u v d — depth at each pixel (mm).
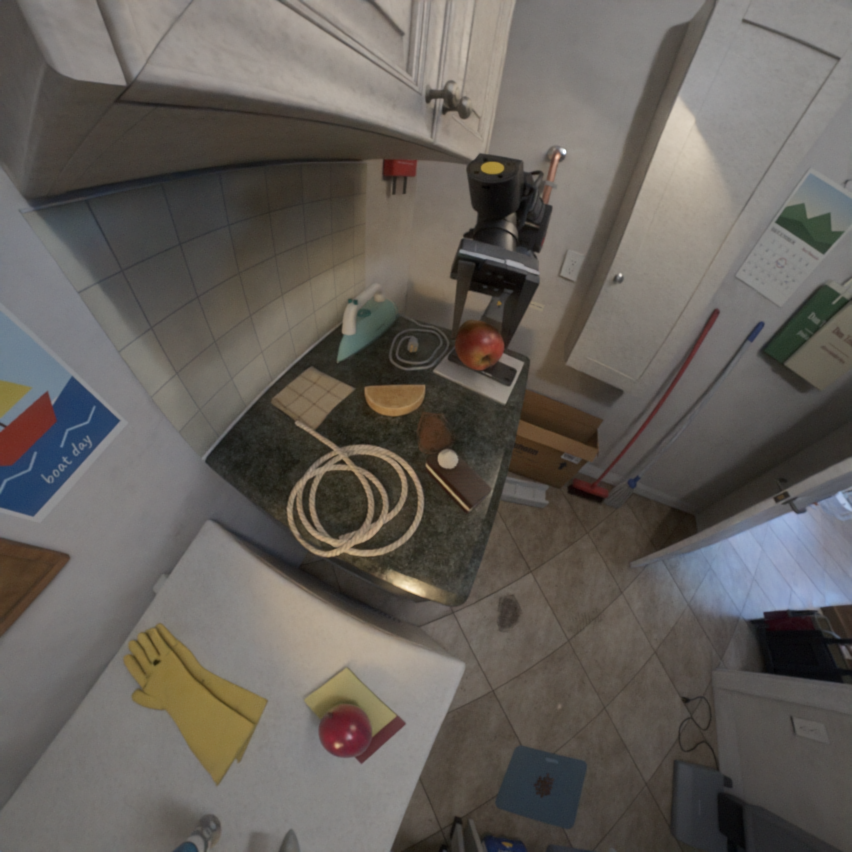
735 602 906
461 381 680
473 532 443
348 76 100
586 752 534
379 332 772
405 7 86
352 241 679
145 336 261
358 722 210
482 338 301
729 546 1189
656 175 407
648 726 563
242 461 472
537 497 1425
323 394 610
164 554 368
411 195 850
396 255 980
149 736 145
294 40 60
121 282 197
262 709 221
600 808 372
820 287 362
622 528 1344
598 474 1549
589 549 1259
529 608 1049
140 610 298
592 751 533
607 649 862
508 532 1325
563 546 1275
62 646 151
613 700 678
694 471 1178
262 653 289
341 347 670
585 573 1164
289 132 136
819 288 365
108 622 229
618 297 727
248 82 60
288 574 489
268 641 307
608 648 865
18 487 124
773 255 408
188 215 243
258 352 534
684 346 814
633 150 461
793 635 551
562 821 359
